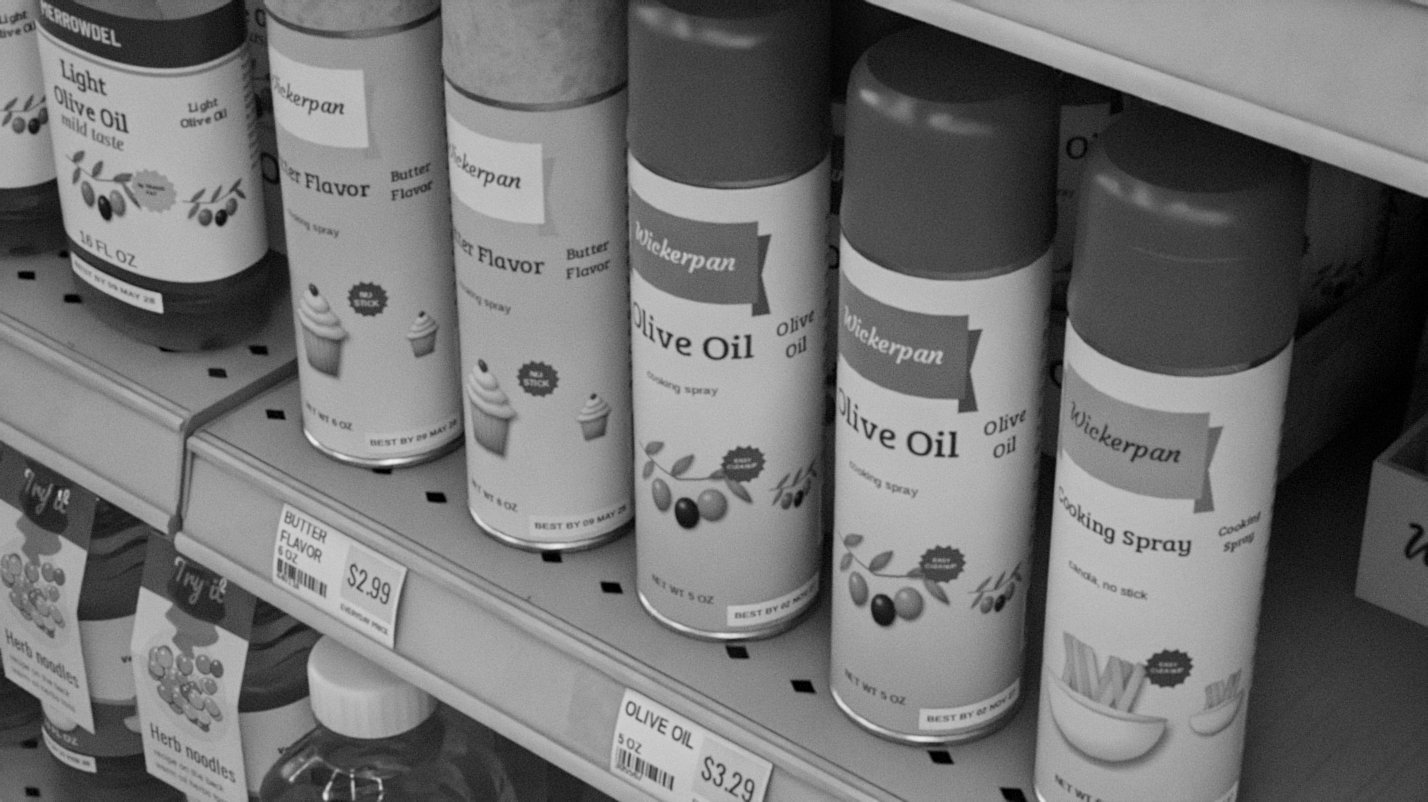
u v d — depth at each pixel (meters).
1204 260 0.709
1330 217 0.948
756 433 0.850
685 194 0.809
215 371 1.075
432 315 0.944
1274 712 0.863
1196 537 0.753
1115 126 0.733
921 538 0.810
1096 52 0.652
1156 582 0.760
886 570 0.821
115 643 1.159
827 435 0.911
